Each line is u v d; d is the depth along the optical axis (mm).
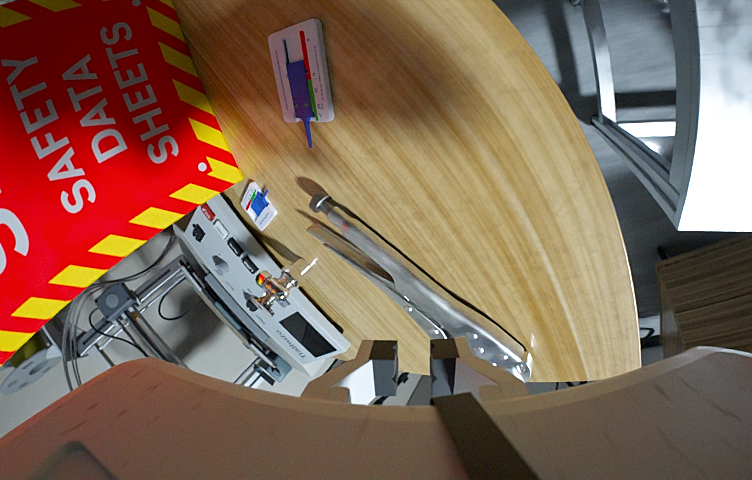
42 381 295
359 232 169
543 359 155
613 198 566
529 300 135
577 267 104
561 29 410
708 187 114
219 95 187
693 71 85
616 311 99
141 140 156
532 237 113
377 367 80
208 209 280
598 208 84
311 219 217
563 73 478
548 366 156
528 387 997
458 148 110
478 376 63
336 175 168
